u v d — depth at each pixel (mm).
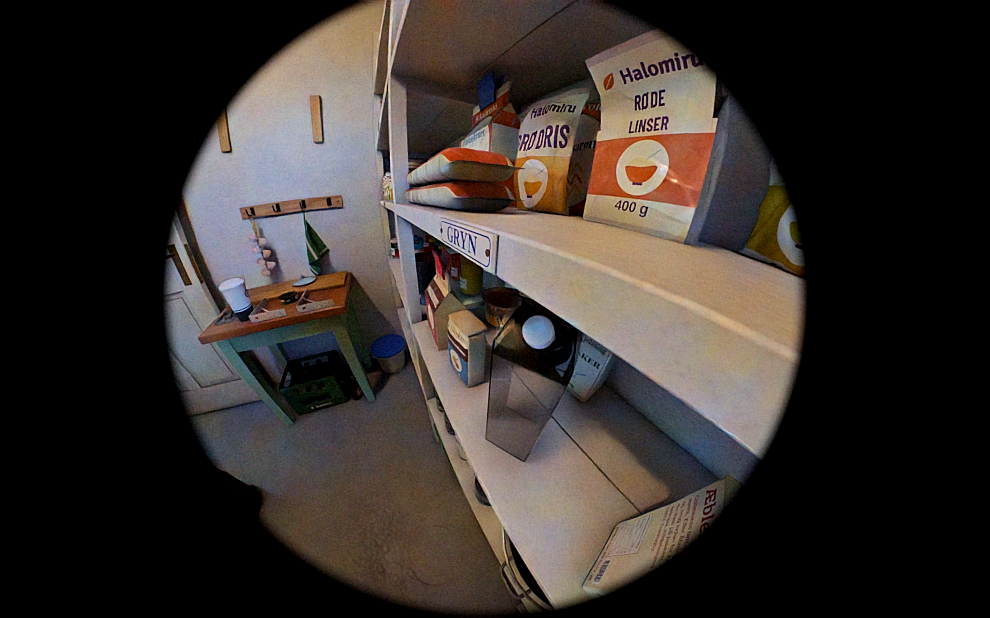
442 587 410
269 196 712
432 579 430
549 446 271
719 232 183
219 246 655
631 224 157
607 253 60
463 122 540
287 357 1009
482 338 324
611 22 134
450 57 237
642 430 282
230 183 588
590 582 112
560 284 60
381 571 426
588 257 53
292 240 852
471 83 319
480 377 369
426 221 185
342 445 832
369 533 532
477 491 384
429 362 419
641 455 245
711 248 138
